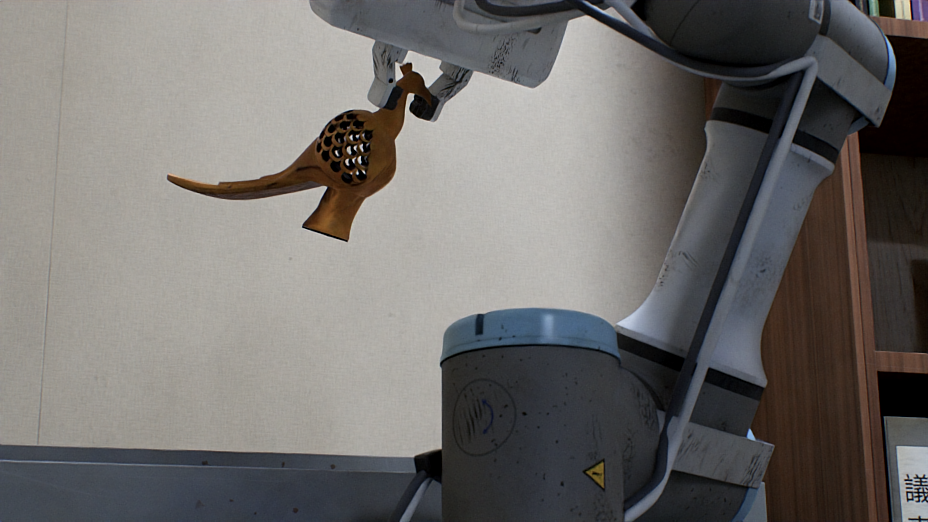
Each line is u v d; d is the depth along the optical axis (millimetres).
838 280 1409
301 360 1585
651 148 1737
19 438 1503
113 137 1604
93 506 908
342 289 1615
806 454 1453
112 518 908
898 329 1723
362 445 1575
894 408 1536
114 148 1601
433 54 1100
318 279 1612
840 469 1385
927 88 1594
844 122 873
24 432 1506
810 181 874
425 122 1685
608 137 1729
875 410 1359
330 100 1668
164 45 1643
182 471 924
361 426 1580
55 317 1542
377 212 1646
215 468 929
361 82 1681
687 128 1754
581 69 1744
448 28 1096
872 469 1343
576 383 768
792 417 1487
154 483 919
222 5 1670
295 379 1578
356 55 1689
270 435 1558
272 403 1567
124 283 1566
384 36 1070
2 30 1609
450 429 782
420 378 1607
